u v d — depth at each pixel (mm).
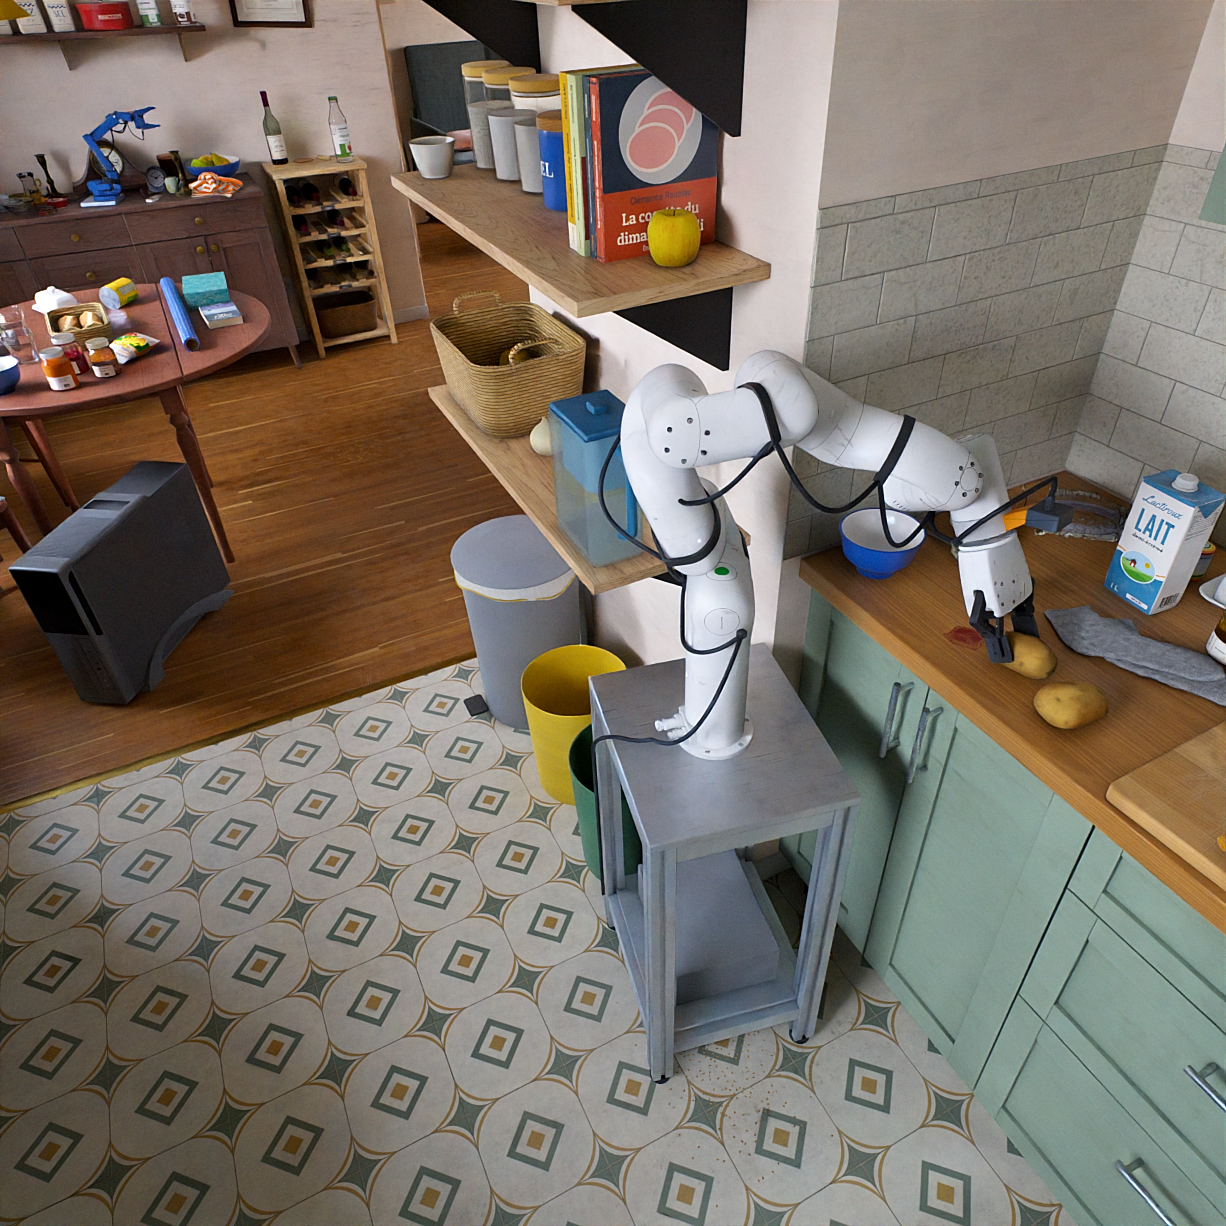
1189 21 1262
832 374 1312
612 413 1390
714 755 1371
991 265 1336
